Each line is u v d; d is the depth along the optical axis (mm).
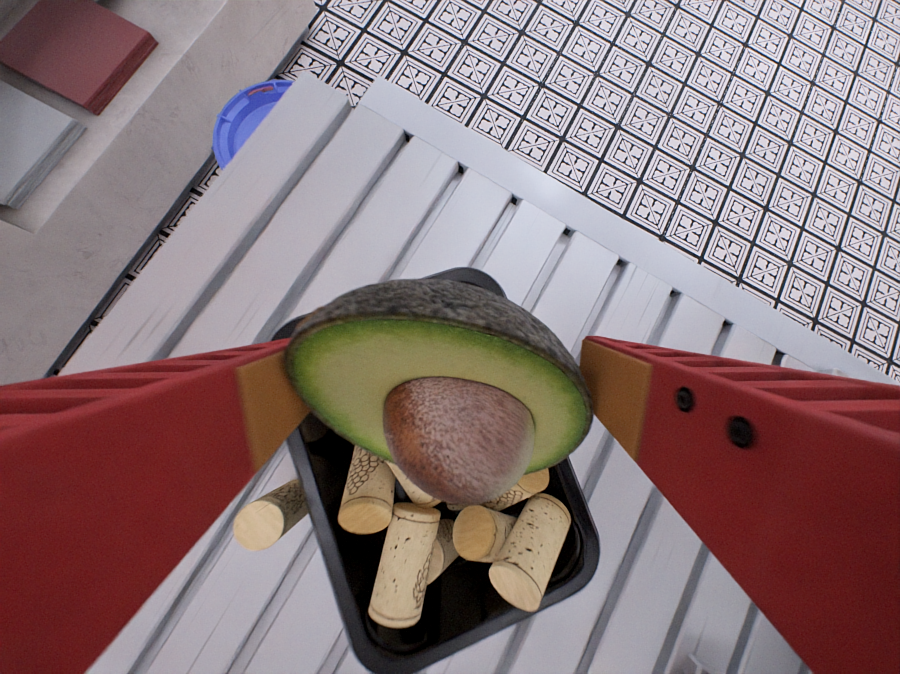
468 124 1087
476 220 245
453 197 246
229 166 231
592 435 232
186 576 195
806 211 1181
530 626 212
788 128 1224
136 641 188
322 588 202
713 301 260
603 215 260
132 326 211
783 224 1163
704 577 227
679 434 60
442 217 243
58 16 717
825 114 1251
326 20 1084
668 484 63
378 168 245
